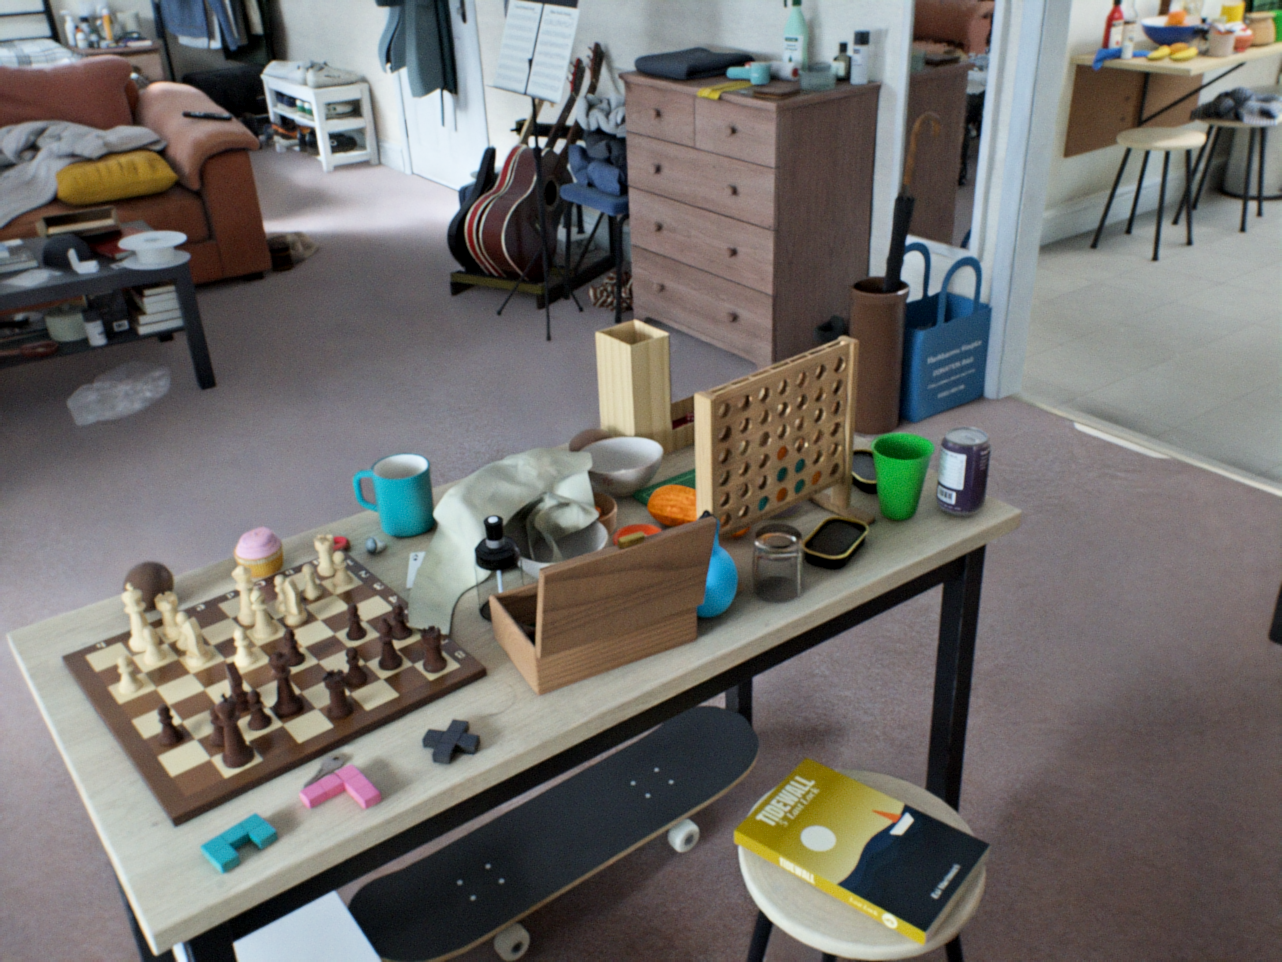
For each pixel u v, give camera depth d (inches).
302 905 48.86
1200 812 86.85
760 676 102.21
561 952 77.93
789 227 148.86
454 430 148.03
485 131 231.82
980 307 146.40
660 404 73.03
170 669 56.26
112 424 153.61
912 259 153.72
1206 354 158.67
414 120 256.47
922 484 65.52
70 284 148.59
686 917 79.94
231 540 126.36
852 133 149.31
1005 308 143.78
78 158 185.67
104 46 282.68
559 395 156.13
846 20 150.86
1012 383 149.73
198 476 139.81
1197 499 125.68
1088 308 175.34
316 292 196.65
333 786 48.80
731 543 65.01
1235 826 85.61
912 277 154.64
